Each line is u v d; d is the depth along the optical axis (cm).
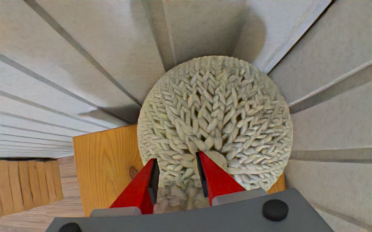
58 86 26.2
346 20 14.0
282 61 31.0
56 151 99.3
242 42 23.5
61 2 11.6
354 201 16.9
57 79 23.2
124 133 38.3
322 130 22.8
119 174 37.1
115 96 35.0
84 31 15.8
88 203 36.5
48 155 112.9
